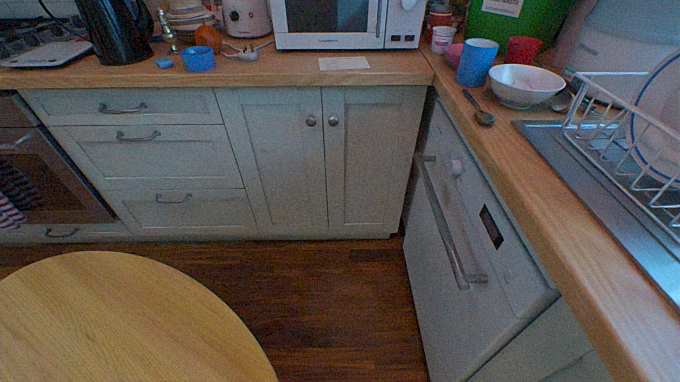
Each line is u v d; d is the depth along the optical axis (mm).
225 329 738
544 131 564
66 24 1187
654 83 420
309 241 1470
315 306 1218
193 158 1047
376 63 853
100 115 914
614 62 598
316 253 1416
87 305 784
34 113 906
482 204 569
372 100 895
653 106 426
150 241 1467
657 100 421
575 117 611
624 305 306
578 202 421
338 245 1452
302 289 1275
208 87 857
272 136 988
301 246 1447
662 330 287
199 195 1165
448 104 709
